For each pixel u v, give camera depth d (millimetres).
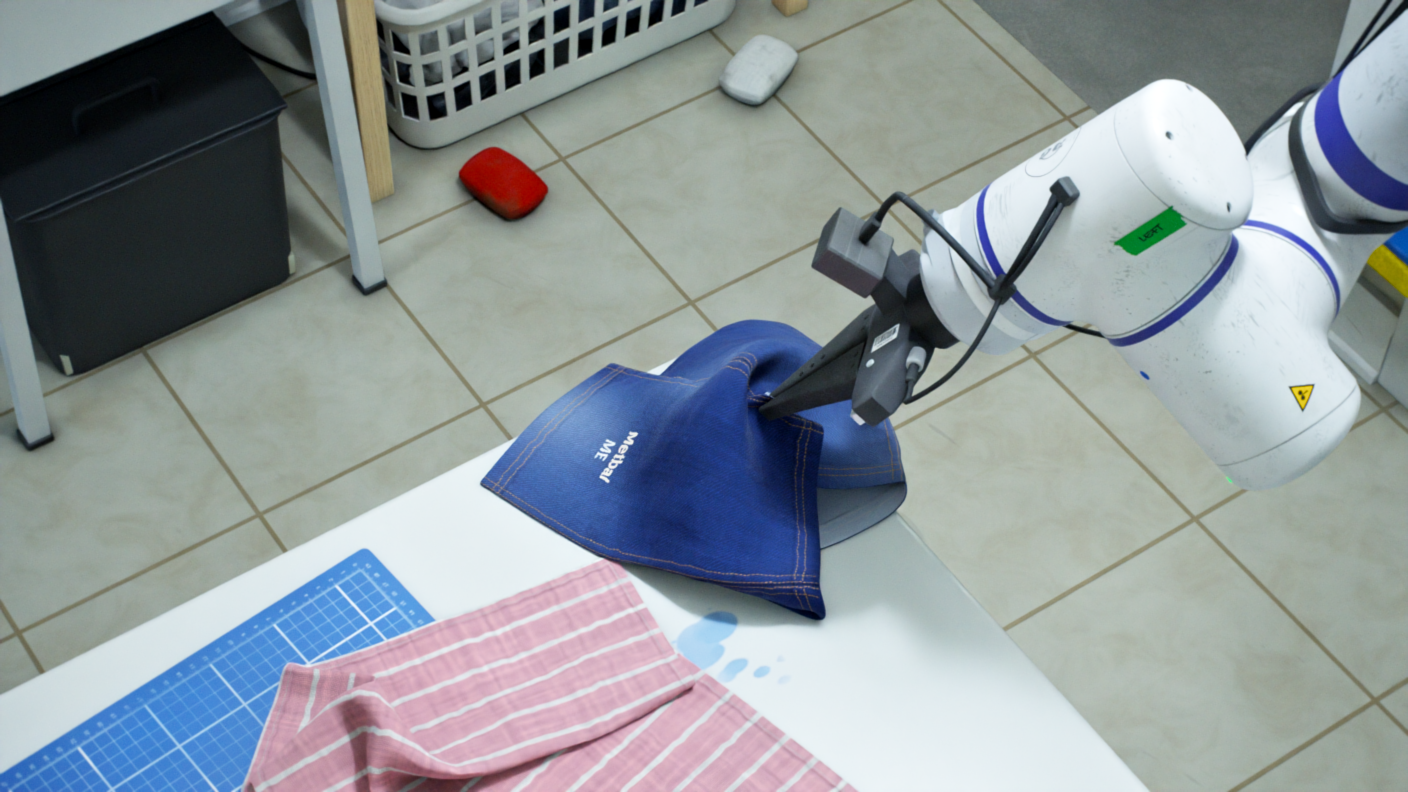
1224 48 3532
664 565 1712
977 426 3095
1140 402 3124
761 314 3204
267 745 1636
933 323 1619
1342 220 1575
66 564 2941
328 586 1718
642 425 1779
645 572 1734
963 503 3020
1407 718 2839
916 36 3537
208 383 3117
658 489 1731
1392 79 1514
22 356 2934
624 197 3330
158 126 2975
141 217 2991
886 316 1661
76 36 2649
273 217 3125
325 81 2928
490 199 3284
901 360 1615
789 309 3211
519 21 3275
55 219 2912
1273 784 2782
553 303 3210
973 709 1668
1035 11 3573
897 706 1669
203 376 3124
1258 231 1586
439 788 1618
